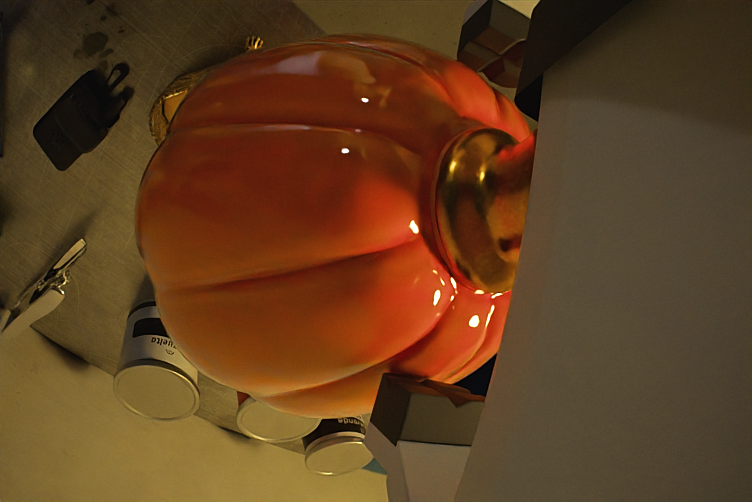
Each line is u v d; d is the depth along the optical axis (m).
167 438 0.537
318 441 0.562
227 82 0.086
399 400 0.065
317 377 0.081
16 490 0.255
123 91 0.337
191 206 0.077
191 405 0.432
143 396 0.406
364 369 0.080
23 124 0.306
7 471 0.261
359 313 0.070
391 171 0.068
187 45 0.337
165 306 0.094
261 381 0.087
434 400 0.064
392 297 0.069
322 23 1.116
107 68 0.318
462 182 0.070
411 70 0.075
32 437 0.330
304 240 0.069
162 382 0.402
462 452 0.063
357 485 0.814
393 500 0.054
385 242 0.068
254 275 0.076
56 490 0.309
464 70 0.082
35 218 0.364
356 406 0.091
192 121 0.090
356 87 0.072
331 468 0.590
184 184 0.079
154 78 0.342
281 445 0.713
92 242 0.407
